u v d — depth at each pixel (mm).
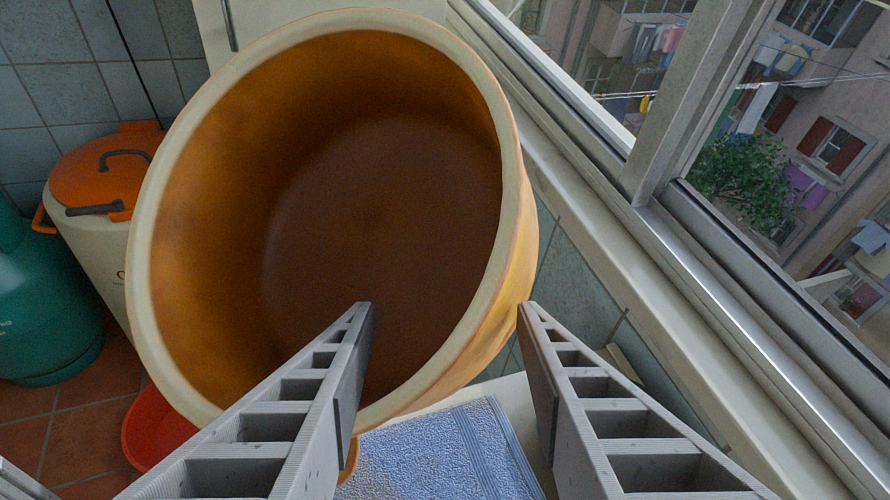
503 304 124
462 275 178
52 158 1150
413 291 184
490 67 788
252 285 189
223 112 167
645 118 491
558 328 115
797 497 337
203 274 169
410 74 162
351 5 742
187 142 163
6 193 1171
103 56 1041
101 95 1092
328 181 206
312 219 205
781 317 423
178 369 137
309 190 205
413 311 181
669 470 73
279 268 199
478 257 177
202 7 675
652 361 473
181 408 127
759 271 437
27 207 1211
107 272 1003
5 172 1136
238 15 698
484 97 123
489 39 796
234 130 172
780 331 418
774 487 350
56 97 1064
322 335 110
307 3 719
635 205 535
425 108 183
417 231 190
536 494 392
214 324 162
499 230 111
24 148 1114
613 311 521
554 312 645
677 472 73
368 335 121
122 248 954
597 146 571
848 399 374
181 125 159
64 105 1080
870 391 364
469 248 180
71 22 979
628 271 483
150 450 1155
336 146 203
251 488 72
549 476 415
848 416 376
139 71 1085
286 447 72
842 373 382
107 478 1122
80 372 1297
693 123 479
